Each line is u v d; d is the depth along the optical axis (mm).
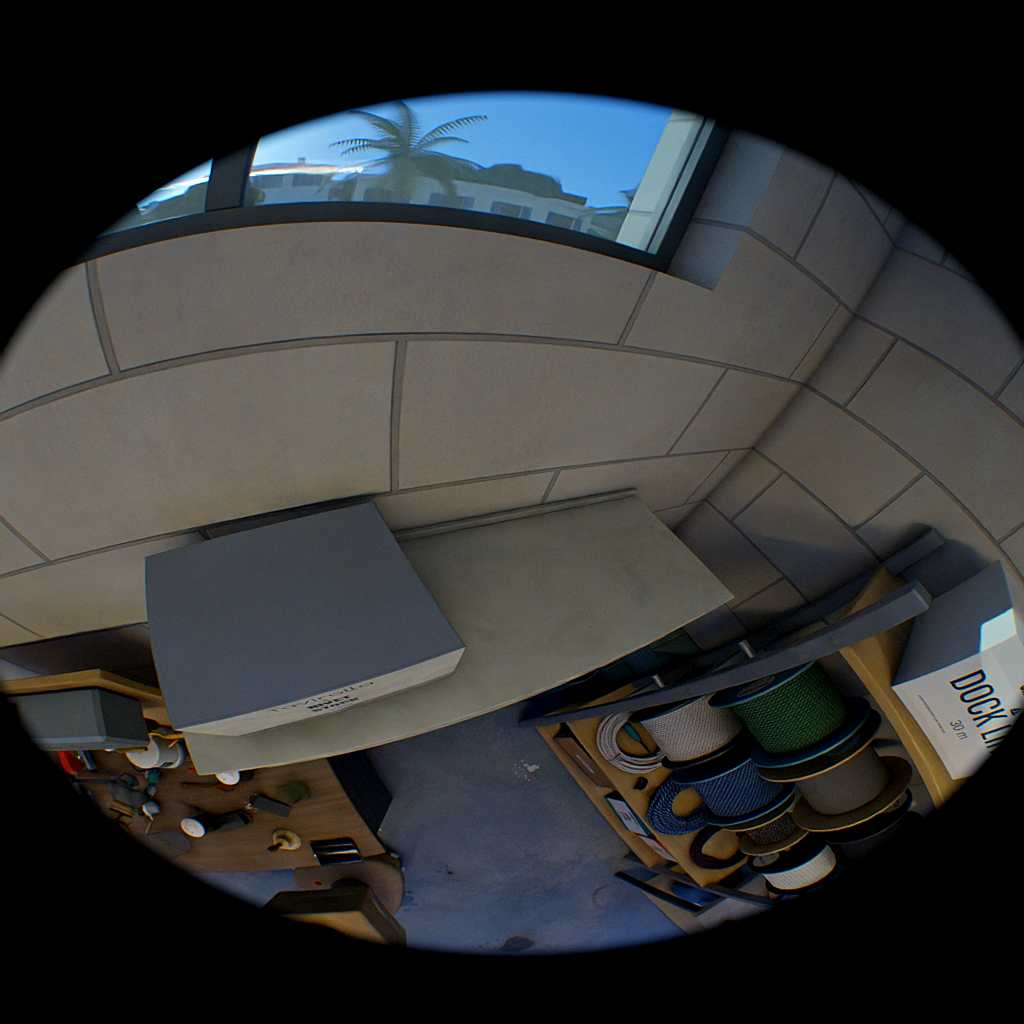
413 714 333
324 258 170
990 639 198
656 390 449
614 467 586
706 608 514
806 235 245
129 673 493
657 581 537
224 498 313
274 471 319
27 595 224
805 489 683
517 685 381
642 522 631
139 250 91
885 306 368
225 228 144
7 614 209
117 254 83
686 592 531
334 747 284
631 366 391
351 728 305
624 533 601
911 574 497
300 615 259
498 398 363
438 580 466
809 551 707
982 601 269
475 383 334
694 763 721
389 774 1376
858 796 355
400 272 204
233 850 438
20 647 256
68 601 279
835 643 370
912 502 476
